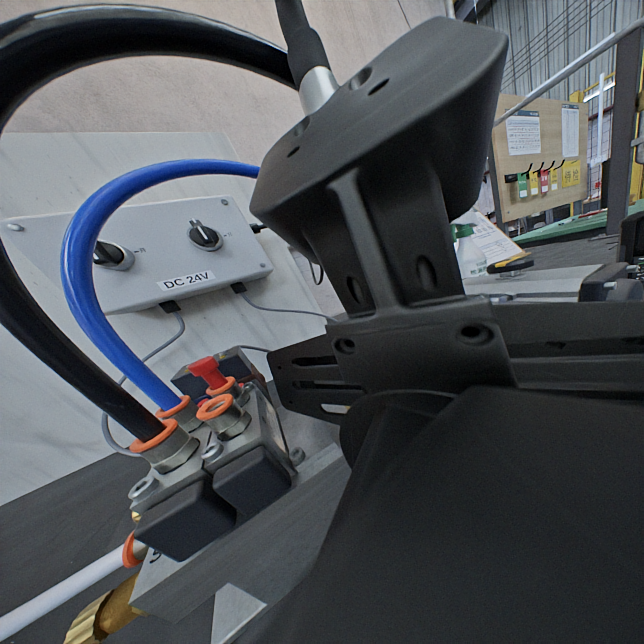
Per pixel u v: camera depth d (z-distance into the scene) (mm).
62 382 207
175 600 65
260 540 75
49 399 205
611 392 54
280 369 96
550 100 868
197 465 69
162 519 57
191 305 245
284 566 85
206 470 69
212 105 429
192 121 420
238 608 85
